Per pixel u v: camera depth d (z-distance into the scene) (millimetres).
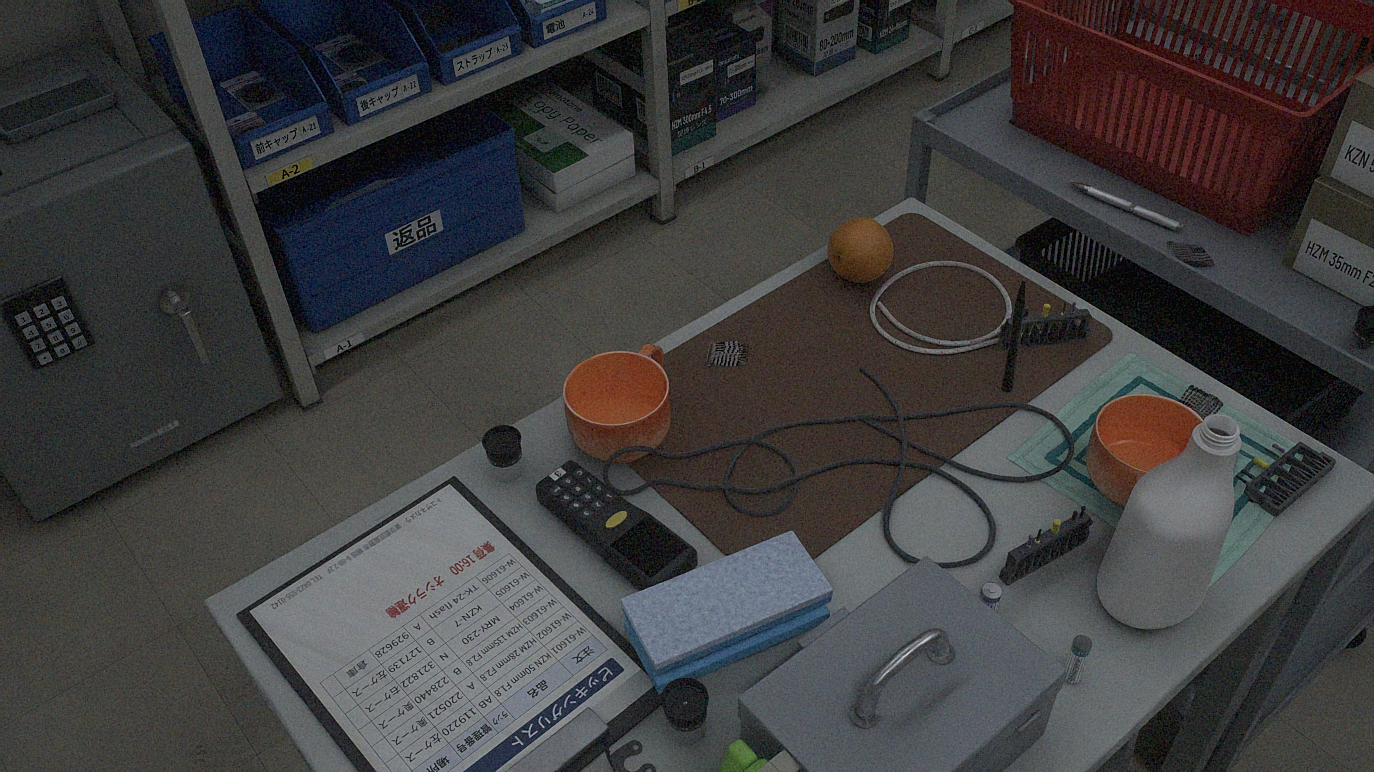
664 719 988
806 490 1150
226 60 2248
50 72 2109
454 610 1066
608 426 1122
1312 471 1134
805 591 1014
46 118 1958
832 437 1197
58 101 2030
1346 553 1319
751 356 1282
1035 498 1137
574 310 2566
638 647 1012
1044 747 960
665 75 2520
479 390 2406
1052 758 953
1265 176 1438
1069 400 1225
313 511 2201
